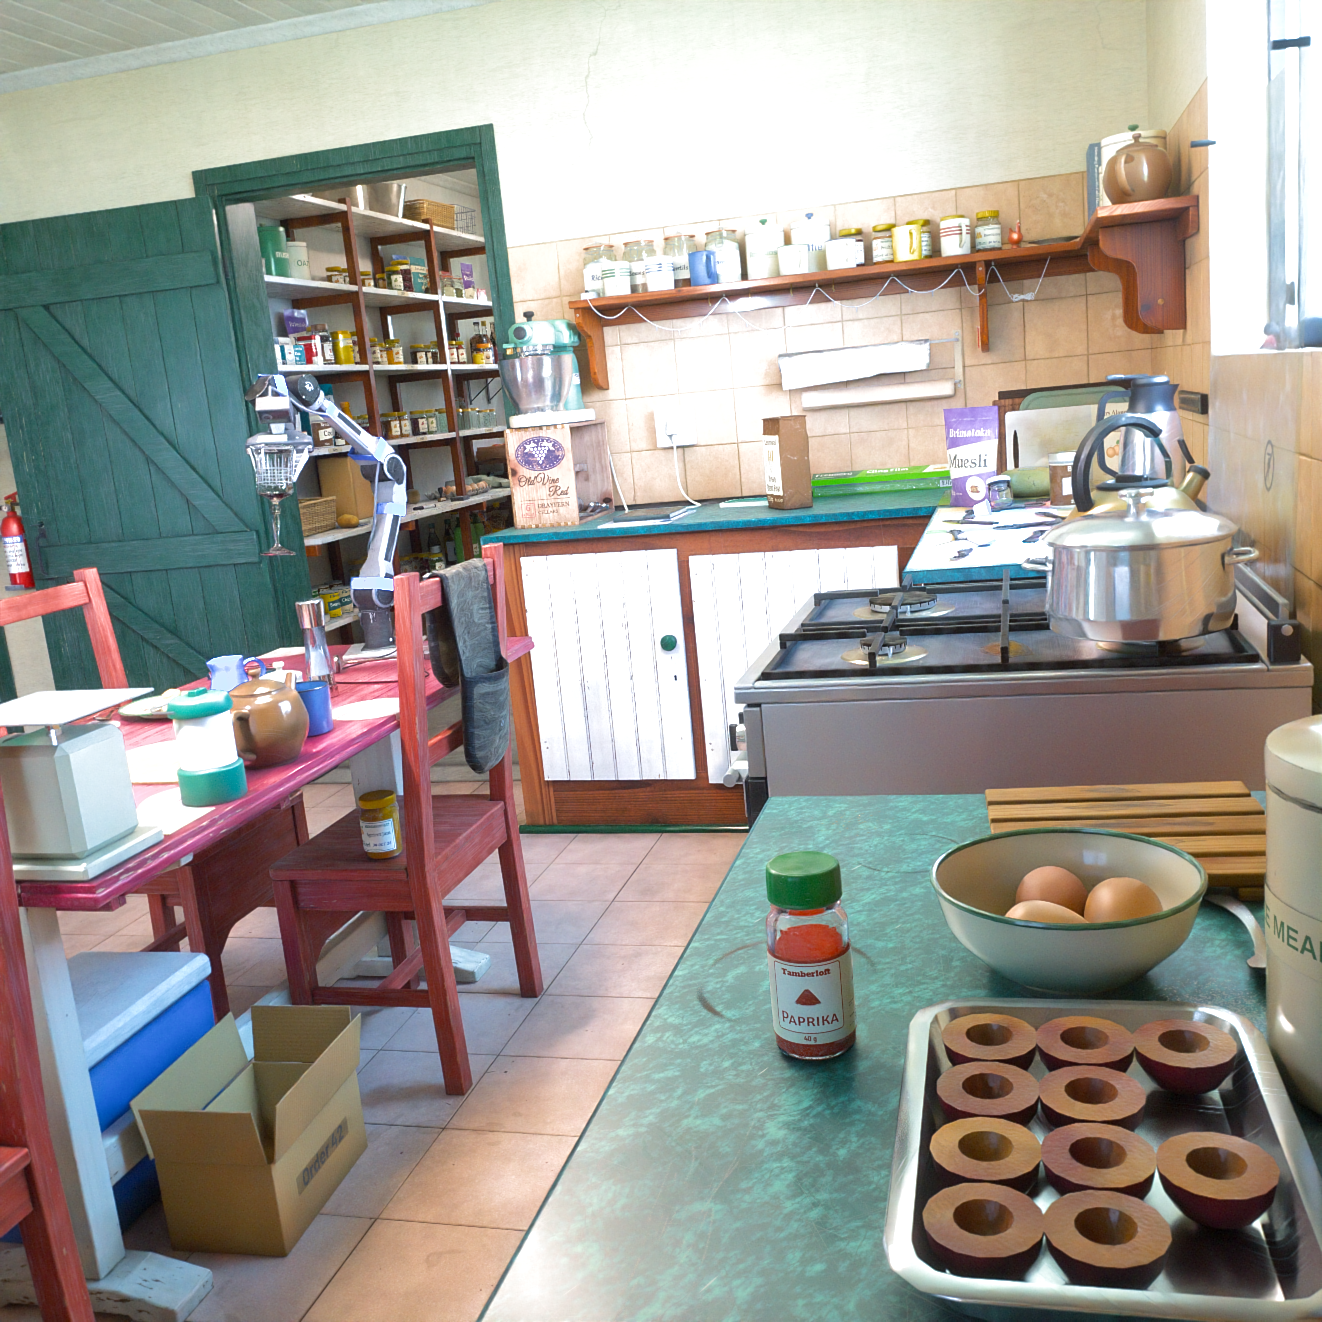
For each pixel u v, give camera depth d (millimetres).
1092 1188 508
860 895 882
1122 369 3707
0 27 3862
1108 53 3545
